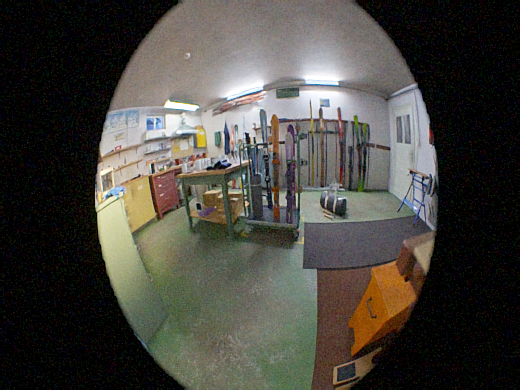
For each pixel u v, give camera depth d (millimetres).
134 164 1610
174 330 478
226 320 684
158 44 547
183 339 451
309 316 679
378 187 2638
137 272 401
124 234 349
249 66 1956
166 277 907
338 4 406
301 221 1866
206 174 1424
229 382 290
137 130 1556
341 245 1255
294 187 1674
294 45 1378
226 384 273
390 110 1863
